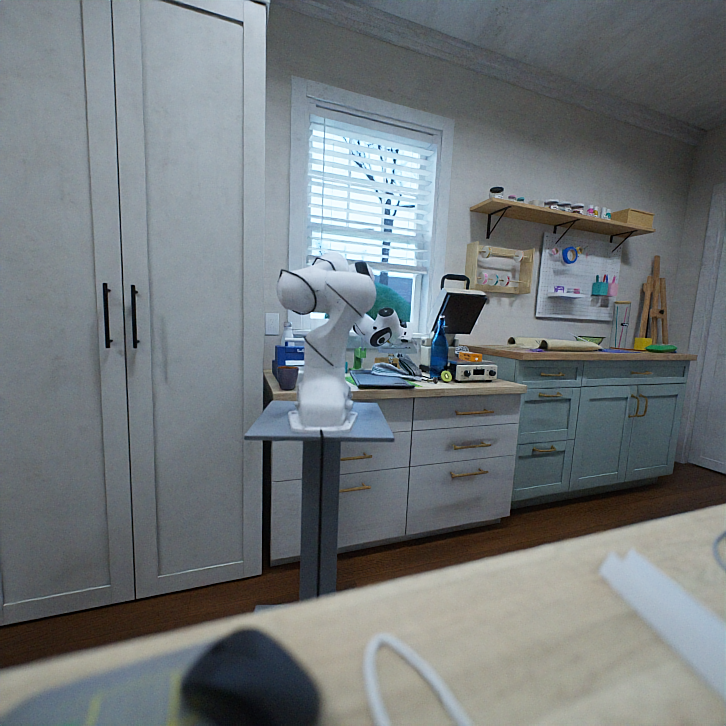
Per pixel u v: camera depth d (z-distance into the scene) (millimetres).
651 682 283
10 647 1078
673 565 427
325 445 923
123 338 1147
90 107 1044
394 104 1915
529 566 414
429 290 2150
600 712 259
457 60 1997
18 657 1049
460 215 2155
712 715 260
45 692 254
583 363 1953
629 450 2182
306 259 1963
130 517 1223
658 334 2917
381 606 347
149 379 1188
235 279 1245
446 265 2167
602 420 2076
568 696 269
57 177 1045
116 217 1099
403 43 1883
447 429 1614
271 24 1682
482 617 339
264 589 1350
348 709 254
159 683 264
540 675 285
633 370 2111
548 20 1798
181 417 1244
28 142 1013
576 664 295
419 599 358
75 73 1028
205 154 1165
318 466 929
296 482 1402
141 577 1260
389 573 1464
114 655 286
